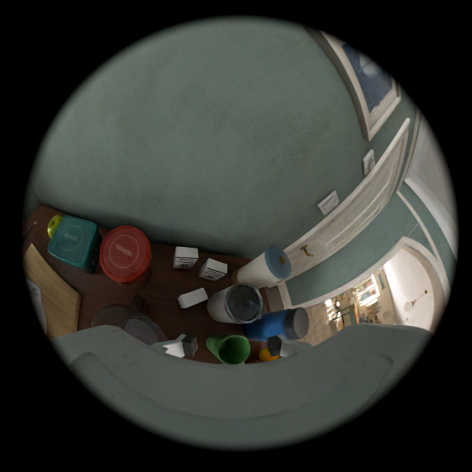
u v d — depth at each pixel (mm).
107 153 58
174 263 235
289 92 60
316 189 248
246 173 194
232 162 171
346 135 104
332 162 177
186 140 120
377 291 1814
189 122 96
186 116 86
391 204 392
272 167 190
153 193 174
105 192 110
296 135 133
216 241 353
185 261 238
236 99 78
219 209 254
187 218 253
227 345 183
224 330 220
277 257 256
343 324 2395
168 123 85
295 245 474
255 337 203
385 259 446
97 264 102
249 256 495
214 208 248
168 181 167
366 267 675
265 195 245
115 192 127
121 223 193
